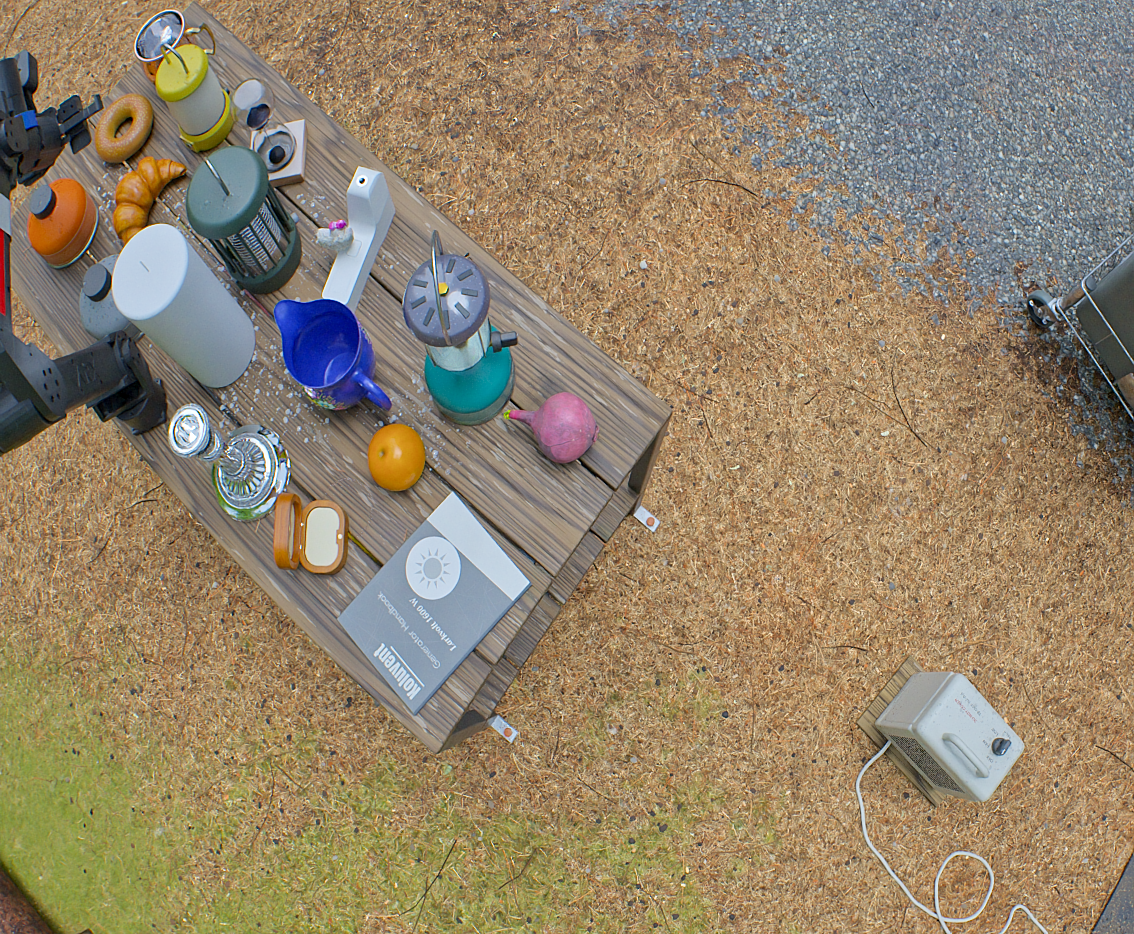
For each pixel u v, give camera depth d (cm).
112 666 129.7
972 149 196.7
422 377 96.8
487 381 92.6
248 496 86.8
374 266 96.9
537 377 100.6
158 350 87.5
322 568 88.5
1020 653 179.7
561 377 101.4
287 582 89.0
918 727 146.4
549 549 98.1
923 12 200.2
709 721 160.7
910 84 195.2
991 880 170.1
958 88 198.8
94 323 79.8
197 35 93.3
